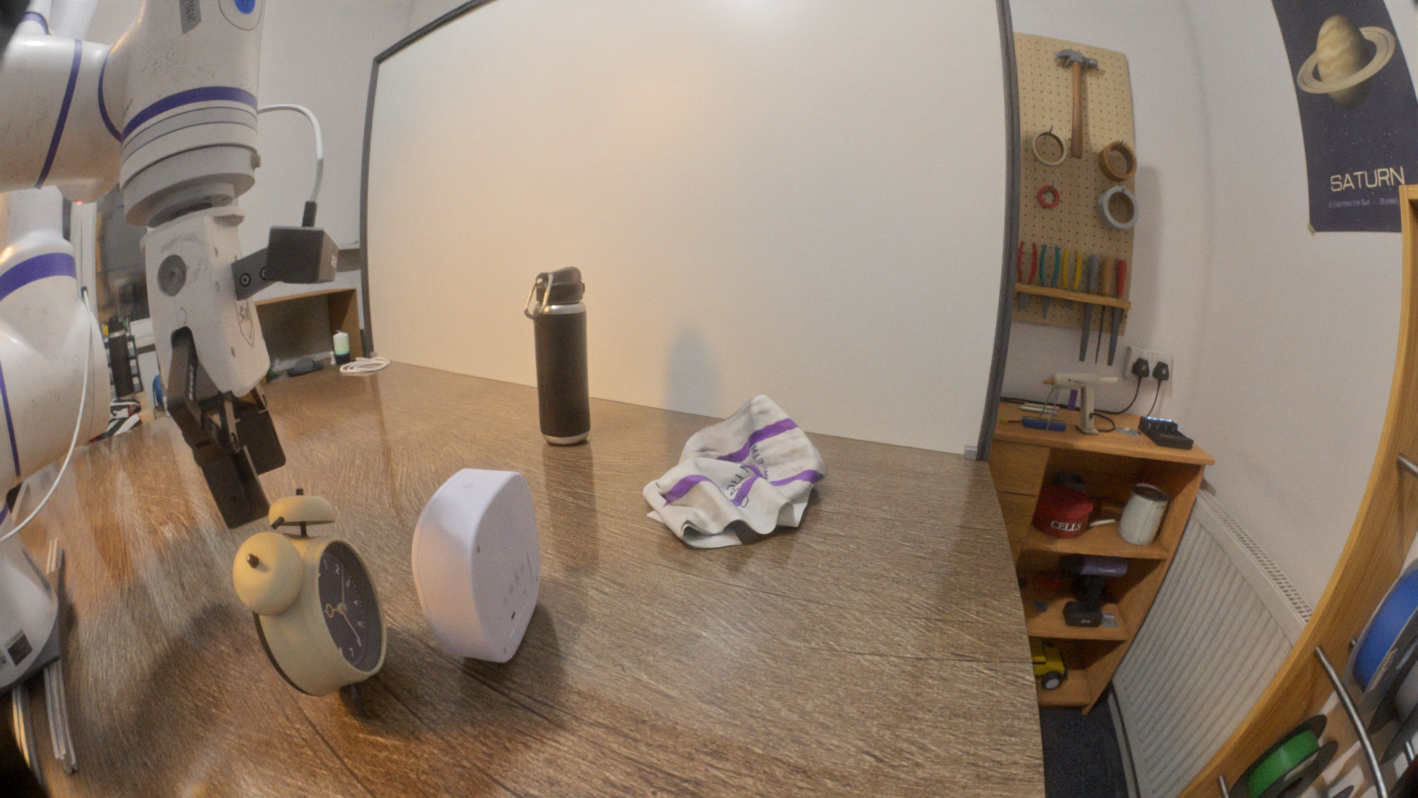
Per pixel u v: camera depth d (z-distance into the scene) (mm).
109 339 605
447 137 976
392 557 406
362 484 539
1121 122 882
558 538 480
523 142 895
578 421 713
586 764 232
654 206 822
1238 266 734
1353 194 272
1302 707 223
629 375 921
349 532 431
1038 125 982
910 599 397
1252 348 687
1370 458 267
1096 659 1035
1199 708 517
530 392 985
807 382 795
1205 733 457
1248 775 227
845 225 713
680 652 338
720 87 726
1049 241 1051
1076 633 957
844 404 780
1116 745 826
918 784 215
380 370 1128
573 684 296
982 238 639
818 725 270
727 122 738
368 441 676
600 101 811
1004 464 935
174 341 134
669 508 515
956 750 235
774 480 604
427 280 1098
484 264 1005
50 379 127
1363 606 174
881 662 324
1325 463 397
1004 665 303
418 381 1036
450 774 202
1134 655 869
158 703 128
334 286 1707
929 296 690
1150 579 882
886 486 620
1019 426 961
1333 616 209
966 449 701
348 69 1457
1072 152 921
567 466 652
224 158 143
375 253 1177
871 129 660
